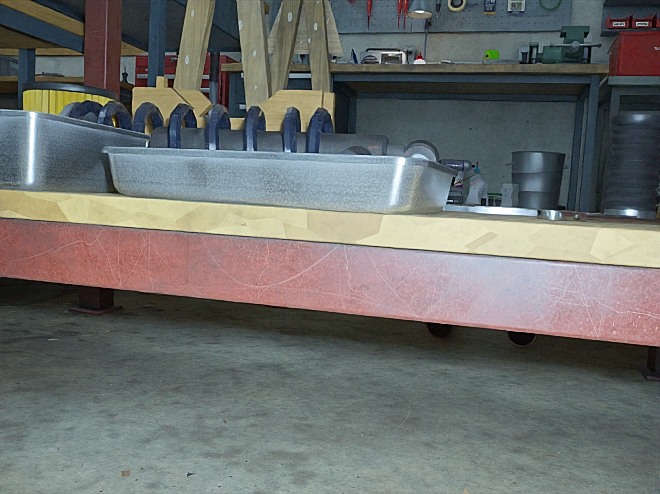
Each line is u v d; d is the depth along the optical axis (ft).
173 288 1.259
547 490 1.523
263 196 1.171
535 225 1.056
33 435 1.674
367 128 13.214
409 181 1.084
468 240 1.086
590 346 3.160
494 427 1.933
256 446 1.685
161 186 1.240
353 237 1.139
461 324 1.117
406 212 1.121
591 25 11.963
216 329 3.060
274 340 2.901
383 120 13.116
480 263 1.099
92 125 1.467
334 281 1.171
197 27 3.721
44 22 3.570
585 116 12.098
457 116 12.720
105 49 3.159
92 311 3.243
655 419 2.095
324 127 2.021
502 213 1.882
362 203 1.111
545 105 12.272
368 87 12.403
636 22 11.295
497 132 12.539
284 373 2.381
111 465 1.523
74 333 2.816
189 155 1.193
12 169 1.325
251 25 3.633
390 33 12.958
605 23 11.892
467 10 12.489
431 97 12.595
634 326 1.041
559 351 3.010
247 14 3.635
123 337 2.795
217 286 1.233
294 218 1.165
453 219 1.091
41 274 1.338
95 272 1.303
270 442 1.718
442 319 1.123
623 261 1.024
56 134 1.362
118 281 1.291
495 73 10.393
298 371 2.418
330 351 2.757
